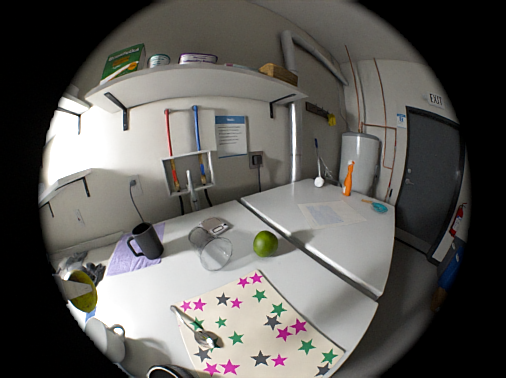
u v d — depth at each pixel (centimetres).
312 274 25.6
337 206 55.2
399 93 52.3
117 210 41.6
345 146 124.9
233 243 38.5
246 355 9.9
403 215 104.3
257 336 13.5
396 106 67.6
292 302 19.8
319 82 93.4
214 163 68.5
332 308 16.2
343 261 26.8
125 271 21.3
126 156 39.2
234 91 52.3
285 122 86.4
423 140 51.0
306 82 84.3
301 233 40.8
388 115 85.7
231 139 68.6
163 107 42.4
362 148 104.1
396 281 61.4
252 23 36.6
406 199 98.0
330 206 55.9
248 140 75.4
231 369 6.9
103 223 35.9
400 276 62.9
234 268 29.5
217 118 59.9
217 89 46.9
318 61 82.7
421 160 63.4
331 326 12.6
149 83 23.2
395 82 47.6
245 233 43.0
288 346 11.0
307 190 77.8
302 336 12.3
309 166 119.4
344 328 11.1
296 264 29.3
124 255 26.9
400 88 46.1
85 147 19.7
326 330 12.2
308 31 54.8
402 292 44.4
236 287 24.0
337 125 134.5
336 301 17.4
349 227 39.6
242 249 35.9
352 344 7.1
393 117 79.9
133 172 43.9
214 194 74.3
